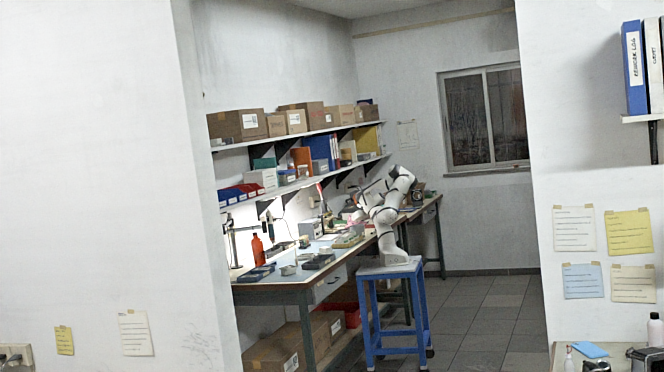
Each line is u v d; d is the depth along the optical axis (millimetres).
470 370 4330
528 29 2442
